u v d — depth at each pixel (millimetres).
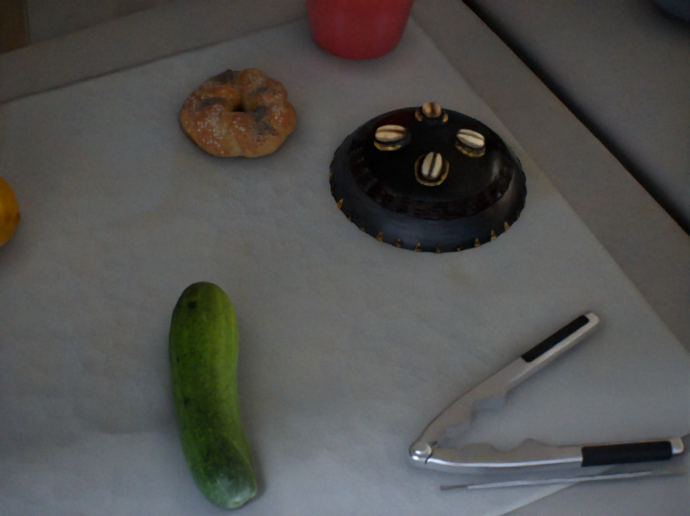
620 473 958
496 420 988
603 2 1311
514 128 1189
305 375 1006
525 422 988
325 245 1089
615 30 1285
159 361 1007
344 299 1054
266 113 1142
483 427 983
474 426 983
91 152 1144
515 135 1183
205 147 1137
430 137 1107
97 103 1183
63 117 1170
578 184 1150
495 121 1191
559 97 1267
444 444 972
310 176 1137
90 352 1009
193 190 1121
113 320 1030
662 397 1007
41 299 1039
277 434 971
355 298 1055
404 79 1221
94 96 1188
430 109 1120
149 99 1189
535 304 1060
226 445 916
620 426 989
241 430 938
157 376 999
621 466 969
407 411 989
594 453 958
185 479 943
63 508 922
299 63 1228
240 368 1007
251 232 1094
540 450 957
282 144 1160
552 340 1021
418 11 1286
